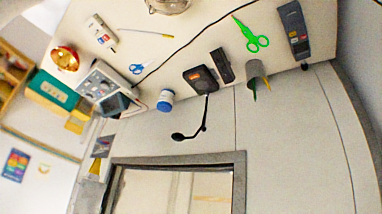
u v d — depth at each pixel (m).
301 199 0.317
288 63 0.488
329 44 0.384
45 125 1.846
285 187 0.355
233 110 0.581
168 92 0.679
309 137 0.381
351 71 0.409
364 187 0.237
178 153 0.622
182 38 0.469
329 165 0.315
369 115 0.343
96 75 0.589
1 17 0.241
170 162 0.610
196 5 0.371
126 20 0.424
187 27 0.434
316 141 0.364
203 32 0.442
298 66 0.489
